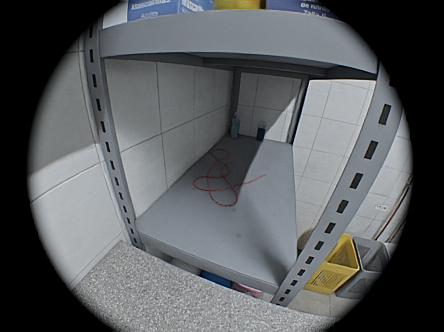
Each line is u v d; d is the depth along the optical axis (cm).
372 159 15.8
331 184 108.2
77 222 29.1
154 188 51.4
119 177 32.1
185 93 55.4
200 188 56.8
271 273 33.6
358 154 16.2
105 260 34.3
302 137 101.8
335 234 21.3
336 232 21.1
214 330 25.4
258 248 38.8
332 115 90.4
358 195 18.0
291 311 28.4
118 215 39.4
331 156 100.4
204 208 49.3
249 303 29.7
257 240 40.8
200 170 68.0
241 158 80.4
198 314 27.5
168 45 18.0
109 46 20.4
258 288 33.7
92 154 29.8
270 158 82.7
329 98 87.2
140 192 45.6
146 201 49.0
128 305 27.3
